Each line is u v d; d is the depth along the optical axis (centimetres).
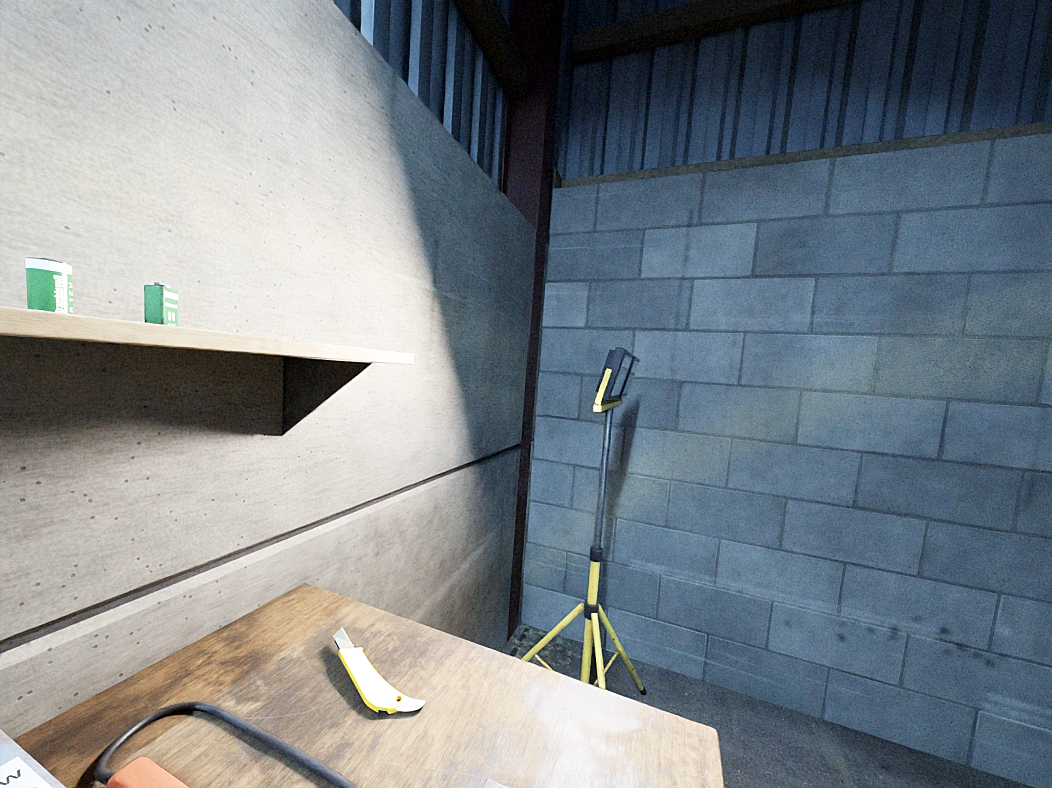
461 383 127.5
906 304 144.2
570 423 194.0
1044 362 132.2
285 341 43.2
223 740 44.6
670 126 187.8
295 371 67.7
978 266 136.5
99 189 45.5
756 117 174.9
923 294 142.3
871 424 150.1
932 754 149.3
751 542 167.7
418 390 106.3
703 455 172.6
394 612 106.2
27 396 42.0
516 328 165.9
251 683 52.6
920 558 147.4
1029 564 136.2
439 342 113.4
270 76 62.1
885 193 144.6
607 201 181.3
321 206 72.9
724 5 170.2
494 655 60.9
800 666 163.6
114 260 47.3
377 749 44.8
